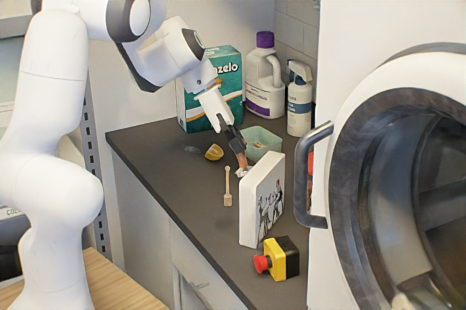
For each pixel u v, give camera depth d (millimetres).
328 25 911
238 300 1448
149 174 1828
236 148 1647
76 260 1204
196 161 1891
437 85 689
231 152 1937
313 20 2004
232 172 1830
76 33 1077
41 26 1062
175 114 2173
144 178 1810
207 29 2101
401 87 737
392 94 754
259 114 2153
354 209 914
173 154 1932
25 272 1198
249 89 2157
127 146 1983
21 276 1829
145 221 1955
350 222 921
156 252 1929
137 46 1381
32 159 1123
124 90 2050
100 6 1108
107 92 2026
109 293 1411
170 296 1908
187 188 1757
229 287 1477
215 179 1797
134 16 1115
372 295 912
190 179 1799
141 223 1999
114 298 1396
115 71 2010
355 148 864
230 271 1438
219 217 1630
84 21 1126
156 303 1380
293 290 1378
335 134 878
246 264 1460
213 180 1793
